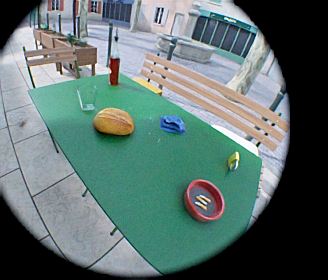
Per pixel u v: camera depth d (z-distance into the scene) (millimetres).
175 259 238
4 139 1141
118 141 468
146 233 274
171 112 677
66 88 680
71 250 668
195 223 304
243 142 866
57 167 1066
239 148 554
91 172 364
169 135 540
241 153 531
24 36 4901
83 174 355
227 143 566
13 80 1986
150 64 1369
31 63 910
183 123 592
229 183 408
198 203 331
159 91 1241
